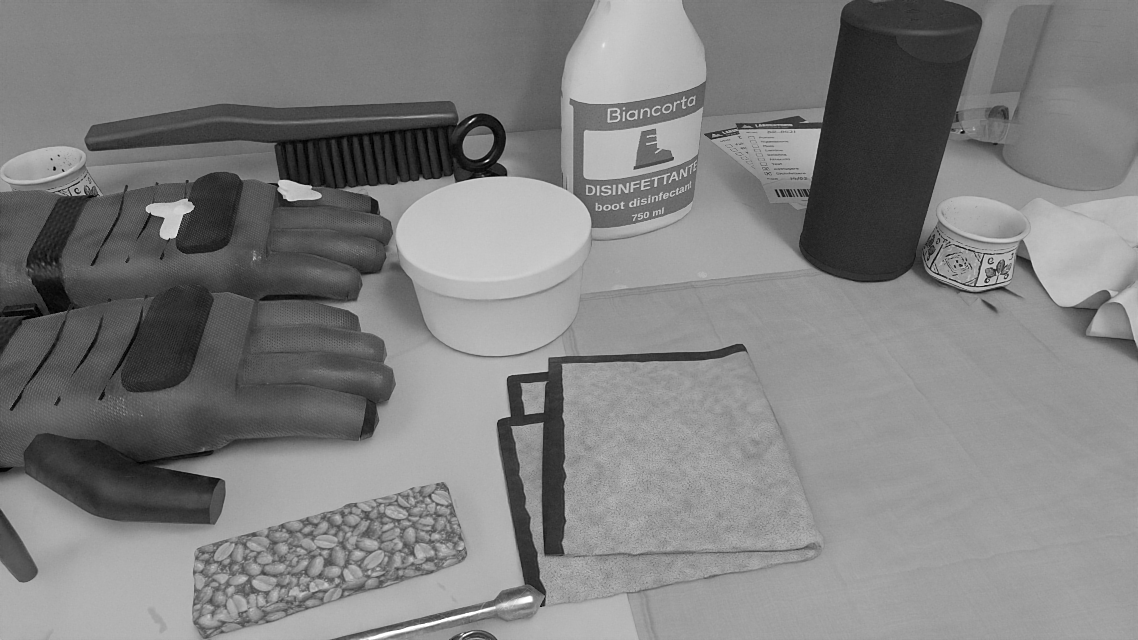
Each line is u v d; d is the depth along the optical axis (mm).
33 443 387
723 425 436
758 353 494
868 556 378
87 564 378
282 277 511
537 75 720
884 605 358
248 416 404
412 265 459
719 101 768
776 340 504
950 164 692
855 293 543
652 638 347
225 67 667
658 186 579
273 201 552
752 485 402
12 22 619
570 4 687
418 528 376
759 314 525
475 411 457
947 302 535
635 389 459
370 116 637
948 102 482
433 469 423
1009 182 667
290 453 432
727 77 754
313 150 638
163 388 394
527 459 423
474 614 339
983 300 536
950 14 474
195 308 441
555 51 709
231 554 365
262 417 405
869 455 428
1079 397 463
